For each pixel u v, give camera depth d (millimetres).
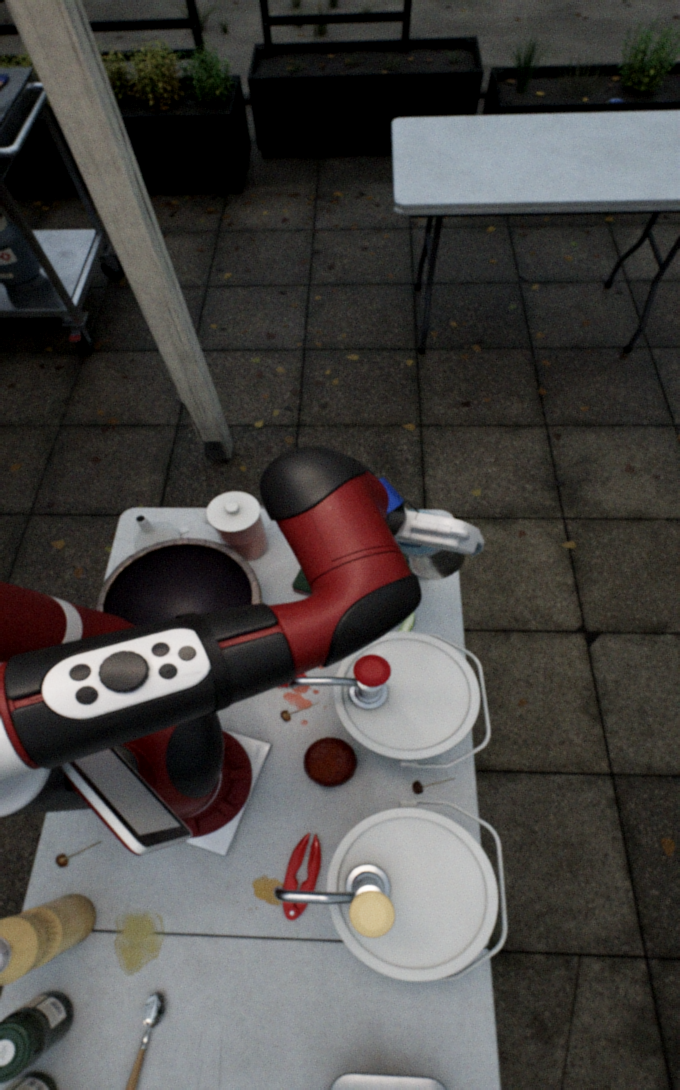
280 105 3026
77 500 2193
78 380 2500
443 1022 837
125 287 2796
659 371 2399
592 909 1503
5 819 1660
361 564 439
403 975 712
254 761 1006
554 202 1795
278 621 413
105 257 2680
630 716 1734
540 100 2789
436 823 793
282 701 1071
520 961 1456
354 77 2898
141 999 864
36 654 384
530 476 2168
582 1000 1413
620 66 2843
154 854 957
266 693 1080
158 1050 834
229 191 3152
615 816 1605
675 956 1448
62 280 2441
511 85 2873
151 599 1129
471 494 2139
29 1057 741
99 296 2766
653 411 2297
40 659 377
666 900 1506
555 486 2142
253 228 2982
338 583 436
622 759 1677
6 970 711
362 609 423
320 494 456
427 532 617
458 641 1114
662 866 1543
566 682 1790
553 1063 1360
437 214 1845
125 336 2623
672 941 1463
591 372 2410
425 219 2963
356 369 2470
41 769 443
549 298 2640
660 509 2077
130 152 1204
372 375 2449
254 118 3089
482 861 768
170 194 3159
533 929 1487
